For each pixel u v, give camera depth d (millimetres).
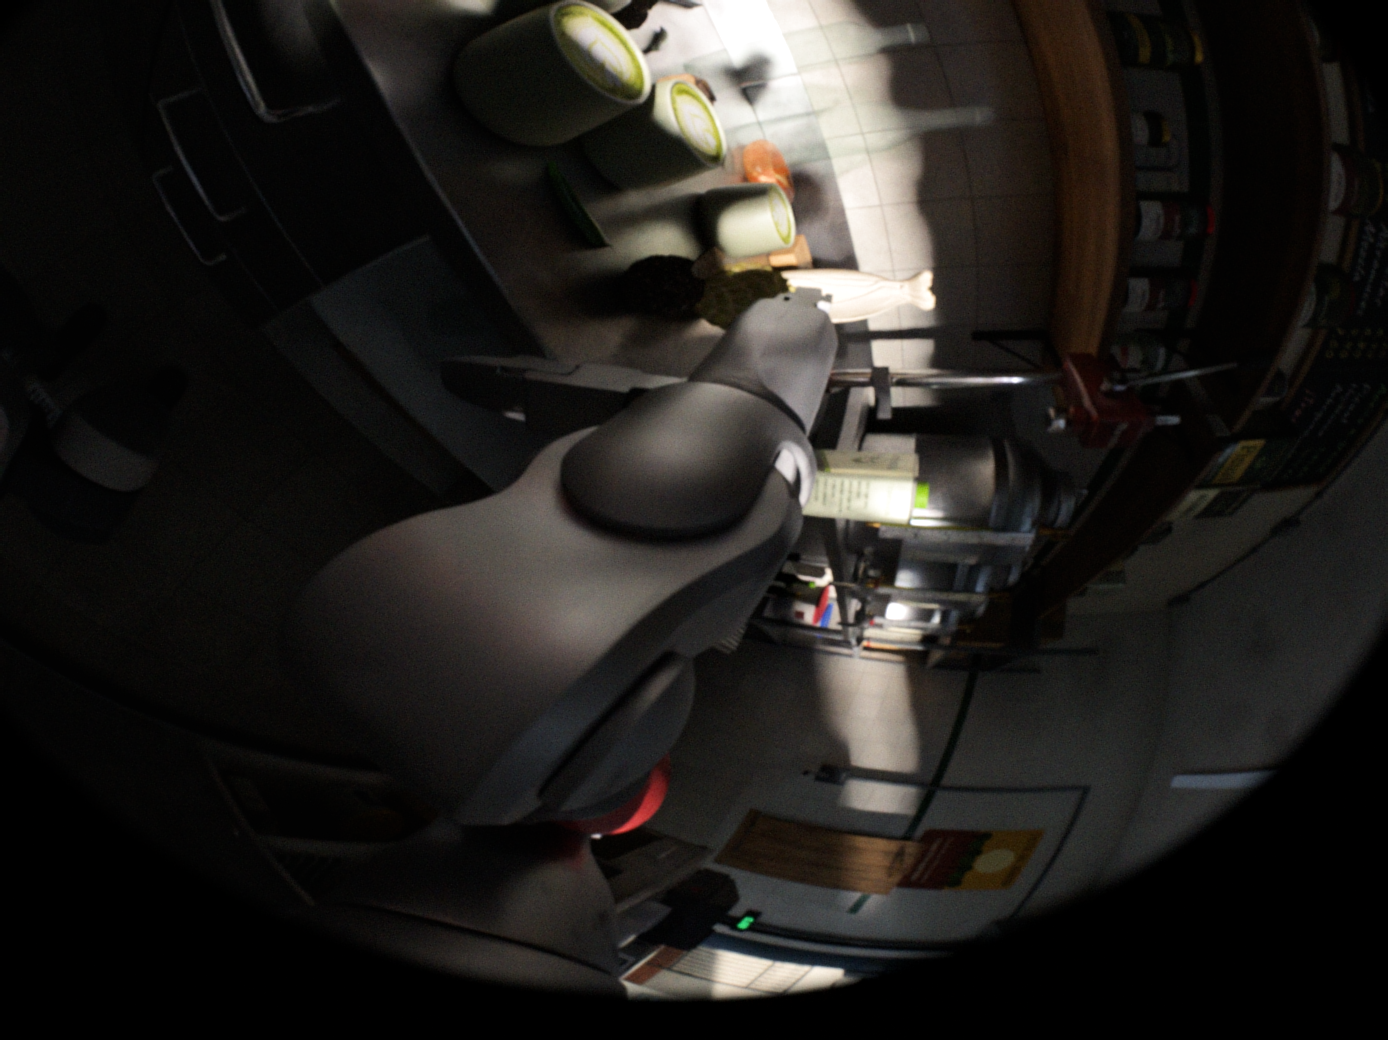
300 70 153
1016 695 1173
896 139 537
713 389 105
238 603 566
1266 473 366
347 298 481
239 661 504
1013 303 648
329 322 462
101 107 257
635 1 226
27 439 86
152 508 468
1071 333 514
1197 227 283
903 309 761
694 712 1710
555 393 140
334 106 170
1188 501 529
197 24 123
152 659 328
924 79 443
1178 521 754
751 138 552
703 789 1234
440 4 148
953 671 1460
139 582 390
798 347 128
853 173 610
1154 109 283
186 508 532
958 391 840
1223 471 439
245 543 626
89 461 127
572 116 184
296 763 401
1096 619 1302
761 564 64
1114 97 210
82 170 287
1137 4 161
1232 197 272
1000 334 697
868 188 619
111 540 369
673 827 1019
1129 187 270
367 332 508
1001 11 299
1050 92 338
